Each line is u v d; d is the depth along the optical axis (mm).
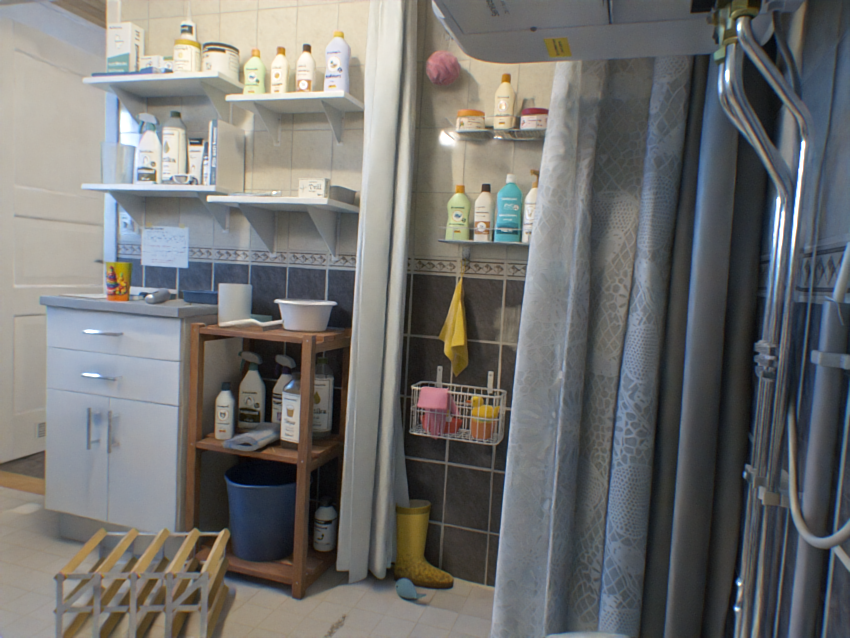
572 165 997
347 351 2099
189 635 1685
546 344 1015
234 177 2151
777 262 650
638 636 997
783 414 609
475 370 1998
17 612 1749
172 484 1985
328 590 1956
